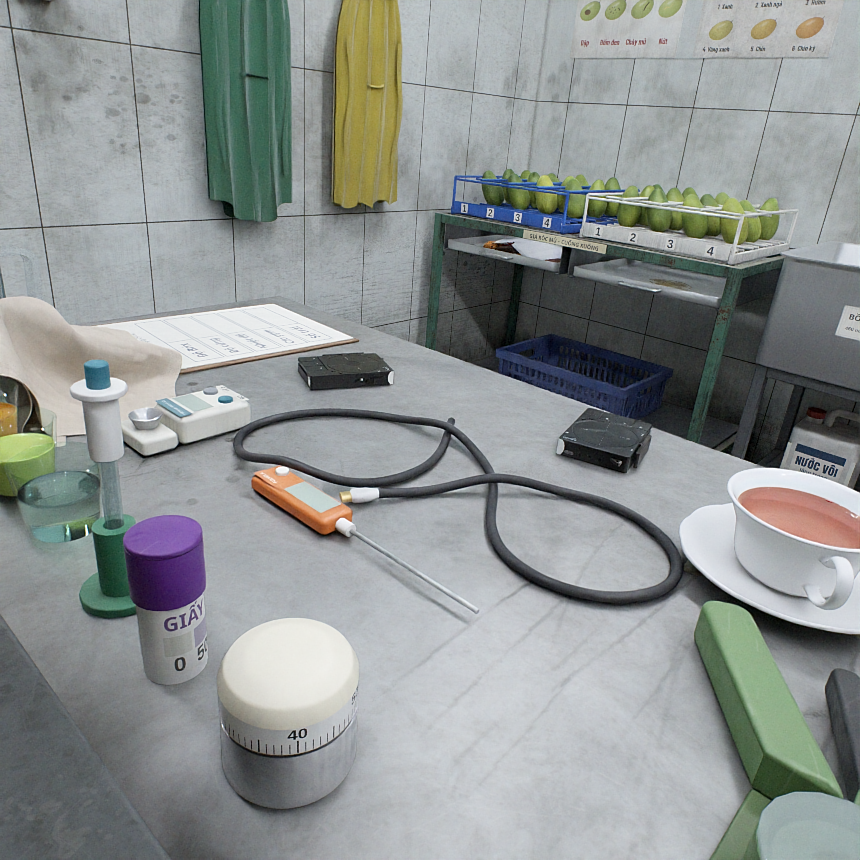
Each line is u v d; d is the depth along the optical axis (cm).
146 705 34.2
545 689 37.1
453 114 238.9
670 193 212.5
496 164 264.5
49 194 154.9
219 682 28.9
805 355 172.1
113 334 76.9
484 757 32.8
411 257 247.2
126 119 161.5
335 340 91.3
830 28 198.8
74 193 158.6
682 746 34.3
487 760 32.7
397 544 48.9
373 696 35.8
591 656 39.7
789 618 41.2
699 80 226.8
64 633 38.3
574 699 36.6
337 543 48.4
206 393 64.2
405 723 34.3
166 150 170.7
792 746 31.0
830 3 197.3
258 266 201.4
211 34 161.8
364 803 30.1
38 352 65.2
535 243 234.9
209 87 166.4
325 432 65.4
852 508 47.5
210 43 162.6
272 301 109.6
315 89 195.8
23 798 13.4
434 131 235.0
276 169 186.6
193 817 29.0
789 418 225.4
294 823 29.0
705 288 208.4
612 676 38.4
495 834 29.2
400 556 47.5
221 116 170.1
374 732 33.7
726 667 36.1
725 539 50.8
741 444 190.0
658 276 221.5
